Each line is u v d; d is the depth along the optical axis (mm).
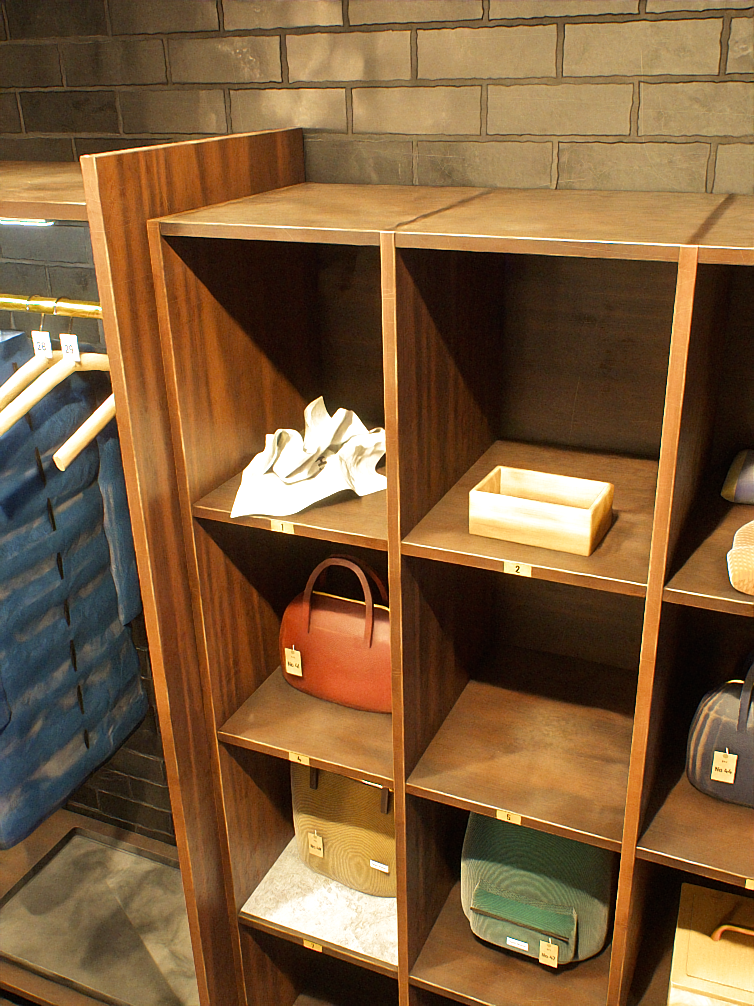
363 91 1481
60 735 1817
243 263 1408
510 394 1558
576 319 1468
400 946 1549
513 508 1226
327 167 1551
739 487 1319
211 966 1671
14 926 2159
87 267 1818
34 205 1235
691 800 1366
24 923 2165
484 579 1634
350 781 1699
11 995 2144
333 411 1704
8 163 1740
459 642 1556
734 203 1233
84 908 2200
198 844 1570
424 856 1553
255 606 1589
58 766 1831
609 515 1263
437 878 1640
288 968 1926
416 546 1248
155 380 1290
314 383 1663
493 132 1426
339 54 1474
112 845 2369
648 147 1349
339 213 1237
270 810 1749
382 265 1117
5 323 1954
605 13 1307
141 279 1233
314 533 1307
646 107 1331
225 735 1529
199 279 1316
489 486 1288
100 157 1134
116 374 1234
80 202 1208
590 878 1513
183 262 1278
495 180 1451
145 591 1362
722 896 1548
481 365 1452
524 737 1501
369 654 1525
